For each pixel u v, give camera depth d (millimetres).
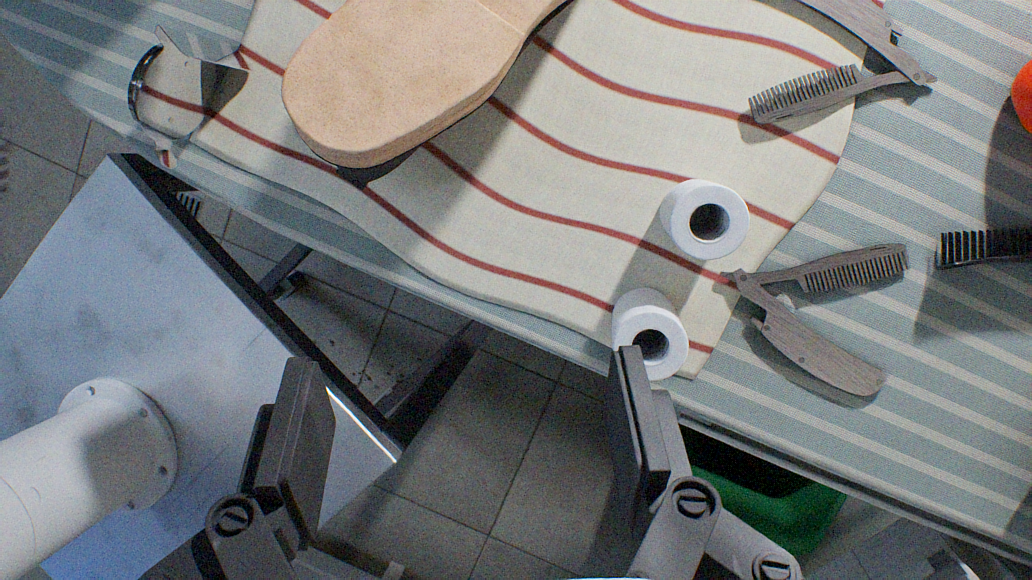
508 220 467
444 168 467
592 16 438
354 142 335
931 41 413
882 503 493
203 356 556
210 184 492
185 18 474
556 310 474
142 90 413
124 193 541
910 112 422
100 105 494
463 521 1520
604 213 458
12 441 462
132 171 548
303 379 169
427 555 1546
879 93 423
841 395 458
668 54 436
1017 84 389
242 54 472
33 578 1078
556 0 365
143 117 424
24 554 418
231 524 142
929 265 436
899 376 451
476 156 463
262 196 489
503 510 1502
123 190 540
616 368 173
